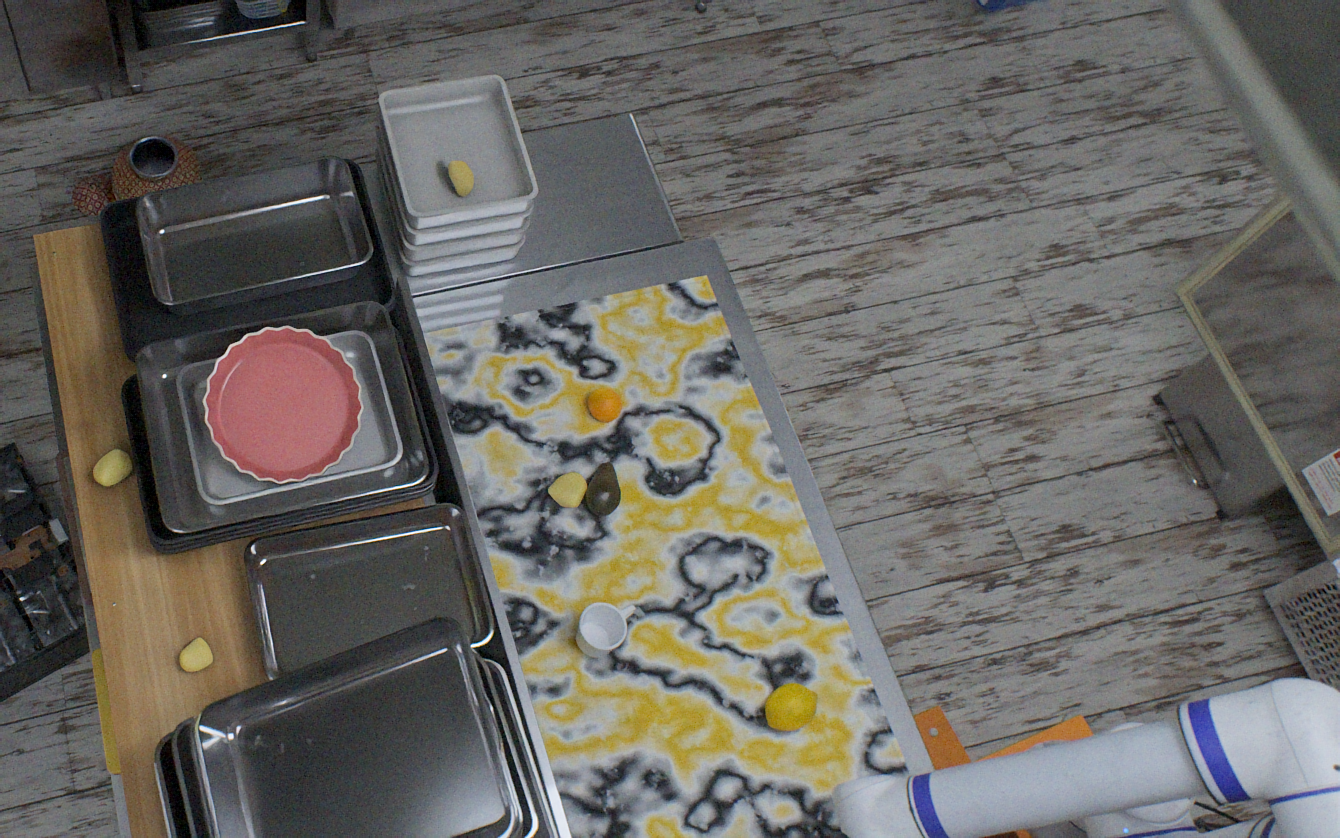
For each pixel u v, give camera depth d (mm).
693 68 4233
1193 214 4032
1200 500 3639
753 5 4346
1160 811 2263
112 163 4042
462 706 2059
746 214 4004
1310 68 675
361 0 4000
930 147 4119
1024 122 4166
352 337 2546
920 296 3894
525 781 2202
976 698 3399
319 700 2151
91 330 2698
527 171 2746
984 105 4191
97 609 2455
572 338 2859
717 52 4261
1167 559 3566
